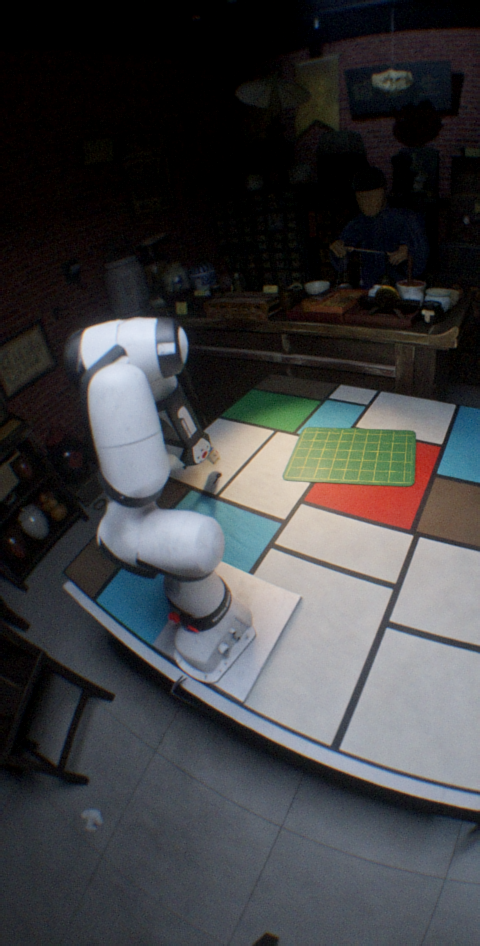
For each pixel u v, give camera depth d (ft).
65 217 4.534
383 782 1.628
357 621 2.522
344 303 5.255
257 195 7.974
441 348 4.830
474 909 1.756
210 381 6.745
